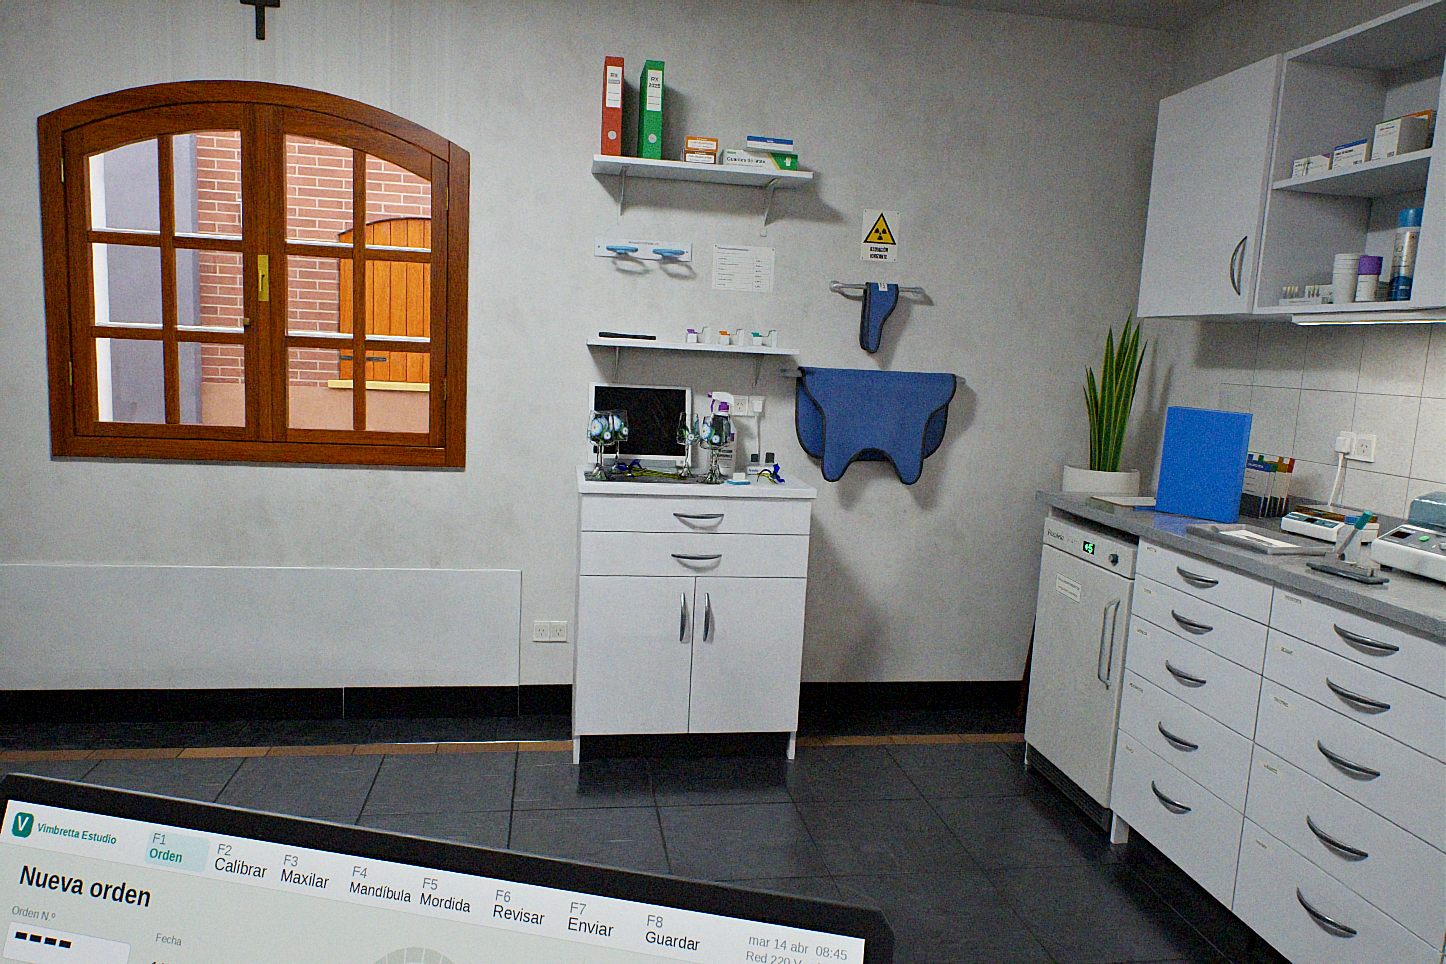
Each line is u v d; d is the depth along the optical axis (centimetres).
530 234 318.4
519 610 334.1
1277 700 207.9
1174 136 288.9
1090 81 341.6
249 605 319.3
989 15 332.6
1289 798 203.9
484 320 319.9
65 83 290.7
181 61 294.8
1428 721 172.2
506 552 331.9
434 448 321.0
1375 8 259.1
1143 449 355.9
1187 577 233.4
